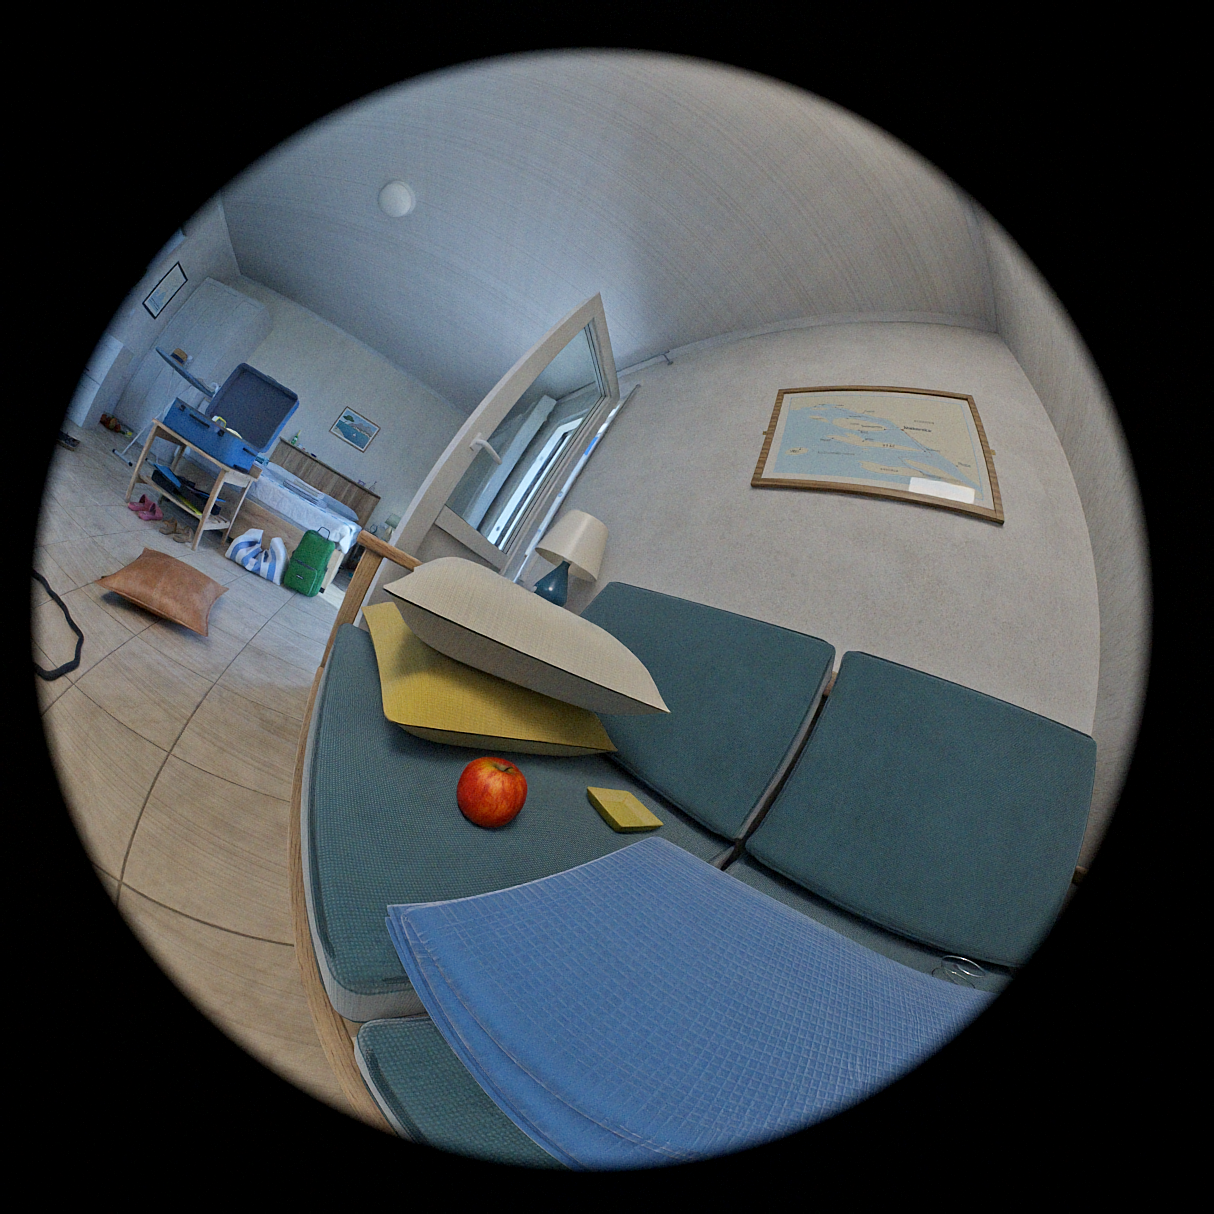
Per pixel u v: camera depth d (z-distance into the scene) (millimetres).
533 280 1365
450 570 304
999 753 157
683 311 1287
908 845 193
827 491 702
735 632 595
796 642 507
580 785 420
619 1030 56
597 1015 65
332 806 150
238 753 353
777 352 1031
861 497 624
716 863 364
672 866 228
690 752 479
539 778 384
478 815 219
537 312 1669
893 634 483
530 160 422
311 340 1950
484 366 2517
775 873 315
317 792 154
